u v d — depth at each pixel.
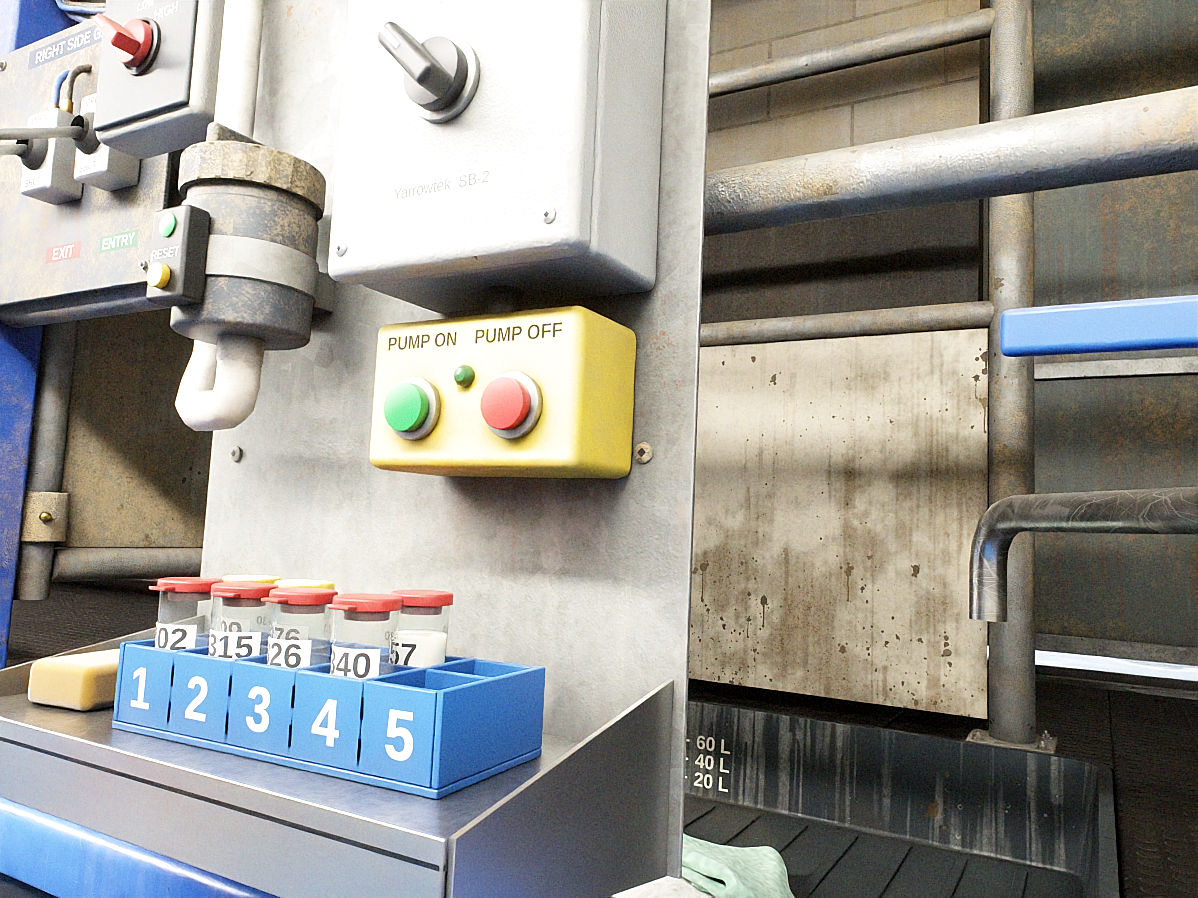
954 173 0.500
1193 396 2.012
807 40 2.322
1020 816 1.145
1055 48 2.237
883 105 2.202
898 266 2.141
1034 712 1.216
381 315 0.594
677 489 0.471
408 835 0.310
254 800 0.350
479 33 0.448
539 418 0.441
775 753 1.314
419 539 0.556
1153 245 2.083
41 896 0.663
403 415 0.470
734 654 1.441
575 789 0.373
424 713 0.377
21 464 1.030
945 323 1.319
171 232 0.526
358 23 0.494
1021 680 1.210
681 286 0.483
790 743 1.306
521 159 0.426
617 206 0.449
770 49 2.372
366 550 0.577
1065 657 2.232
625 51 0.458
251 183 0.545
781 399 1.448
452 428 0.468
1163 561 2.006
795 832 1.203
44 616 2.132
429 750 0.373
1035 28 2.266
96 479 1.140
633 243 0.464
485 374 0.461
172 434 1.234
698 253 0.480
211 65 0.693
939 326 1.326
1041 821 1.133
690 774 1.371
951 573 1.291
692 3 0.499
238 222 0.539
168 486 1.228
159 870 0.583
